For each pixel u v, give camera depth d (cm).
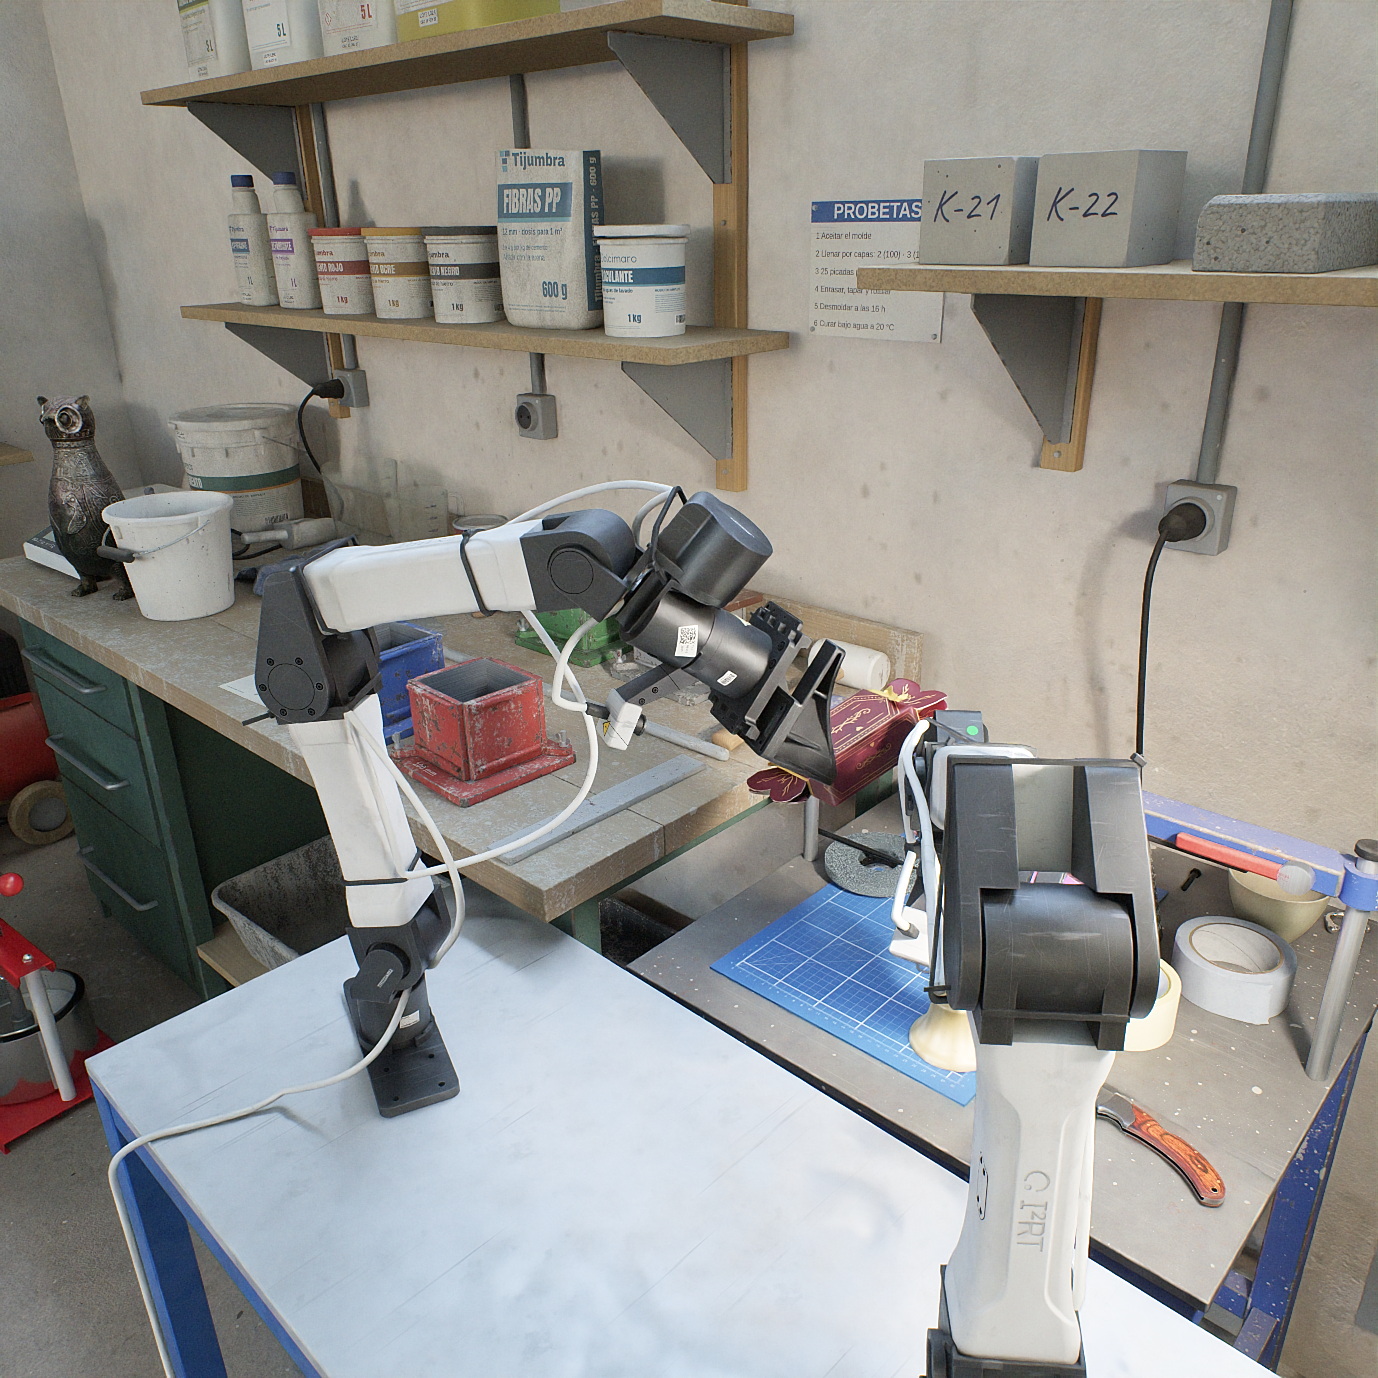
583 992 112.2
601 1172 91.1
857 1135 94.2
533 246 163.3
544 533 80.4
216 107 210.9
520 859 119.5
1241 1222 87.6
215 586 194.2
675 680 85.1
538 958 117.4
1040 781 58.1
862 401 155.7
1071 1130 55.0
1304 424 119.4
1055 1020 55.3
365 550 87.2
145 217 281.7
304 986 113.9
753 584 179.7
